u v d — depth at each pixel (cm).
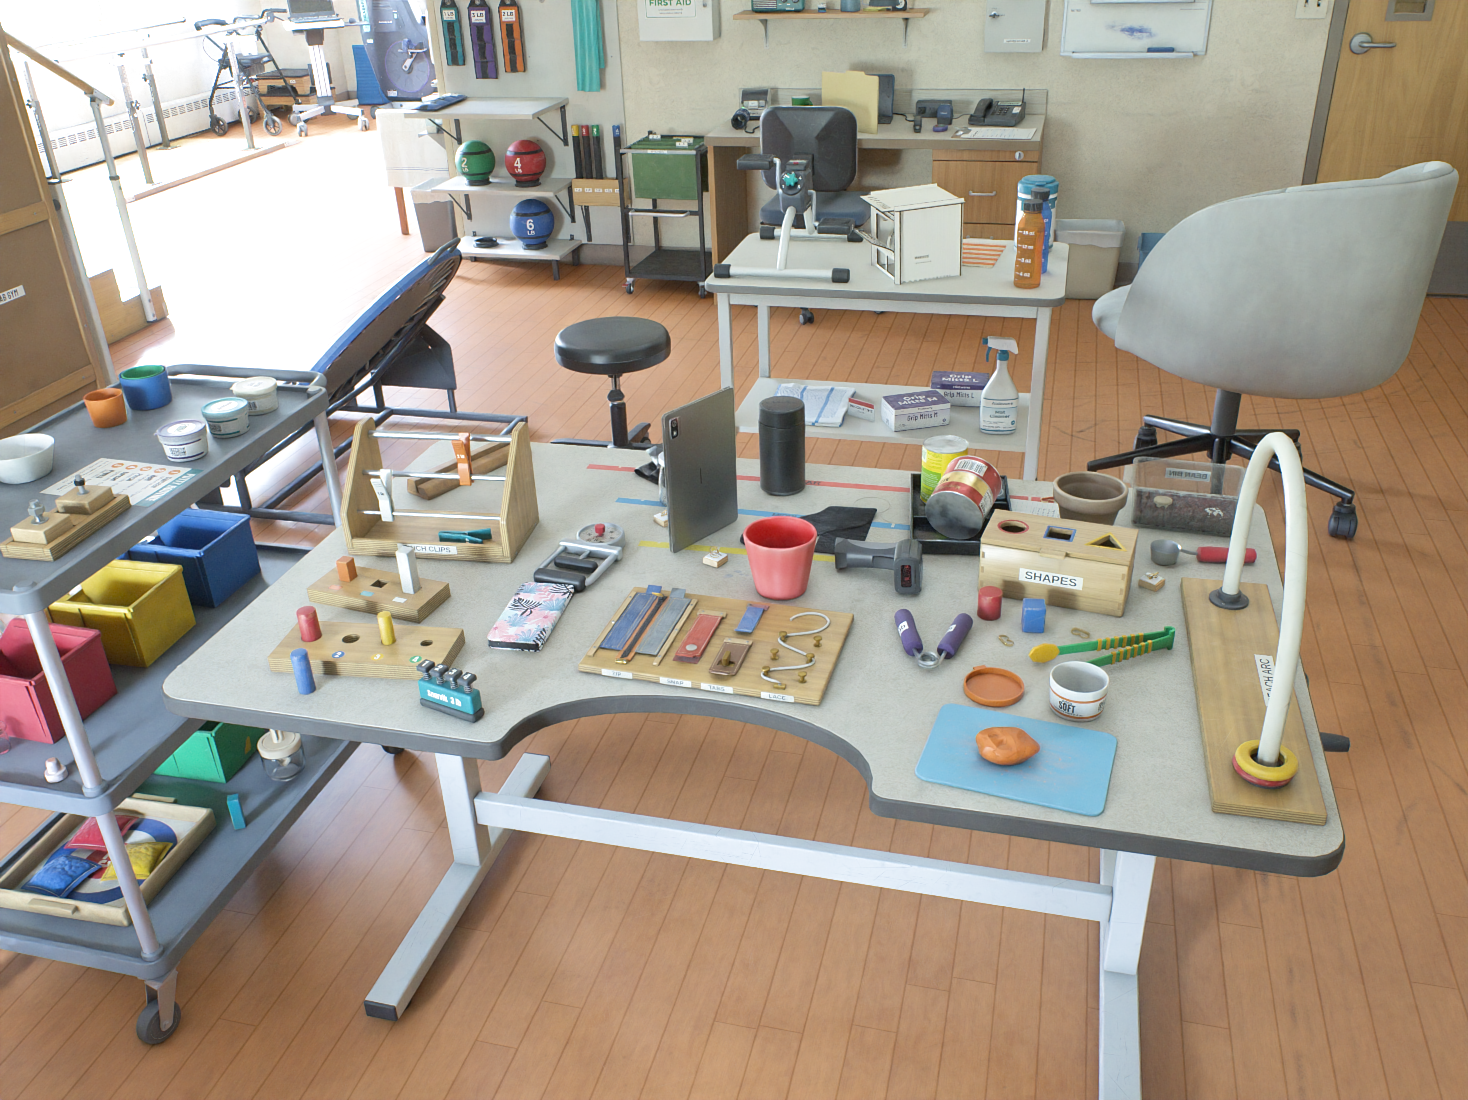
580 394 470.6
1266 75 514.4
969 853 245.3
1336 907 229.4
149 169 816.8
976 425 355.9
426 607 185.5
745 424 362.4
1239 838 138.3
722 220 553.3
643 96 583.7
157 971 206.3
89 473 209.5
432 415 449.7
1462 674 292.4
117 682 218.7
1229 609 176.7
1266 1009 209.8
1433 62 496.7
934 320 532.5
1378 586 328.5
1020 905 210.8
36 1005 219.7
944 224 324.8
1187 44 514.9
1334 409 433.1
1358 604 321.0
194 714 169.7
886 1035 207.8
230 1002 218.8
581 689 168.1
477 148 592.3
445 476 202.8
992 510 208.0
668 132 588.6
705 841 222.4
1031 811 143.4
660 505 216.2
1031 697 162.9
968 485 195.4
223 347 533.7
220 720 169.0
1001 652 172.4
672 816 257.9
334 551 205.5
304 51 1076.5
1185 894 233.6
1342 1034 204.8
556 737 283.0
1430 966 216.6
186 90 988.0
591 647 174.5
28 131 298.8
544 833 231.8
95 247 693.7
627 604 183.8
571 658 174.8
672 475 194.2
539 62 586.7
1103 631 176.2
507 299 580.6
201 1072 206.0
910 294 322.6
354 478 202.5
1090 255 539.5
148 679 219.2
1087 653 171.5
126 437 223.0
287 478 412.6
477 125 609.0
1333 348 307.6
